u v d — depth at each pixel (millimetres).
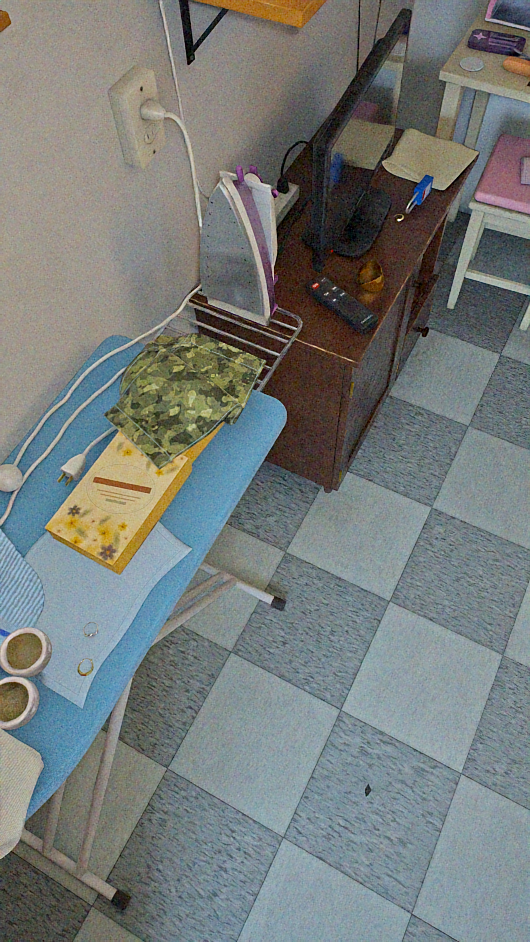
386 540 1790
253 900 1399
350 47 1642
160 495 870
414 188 1495
